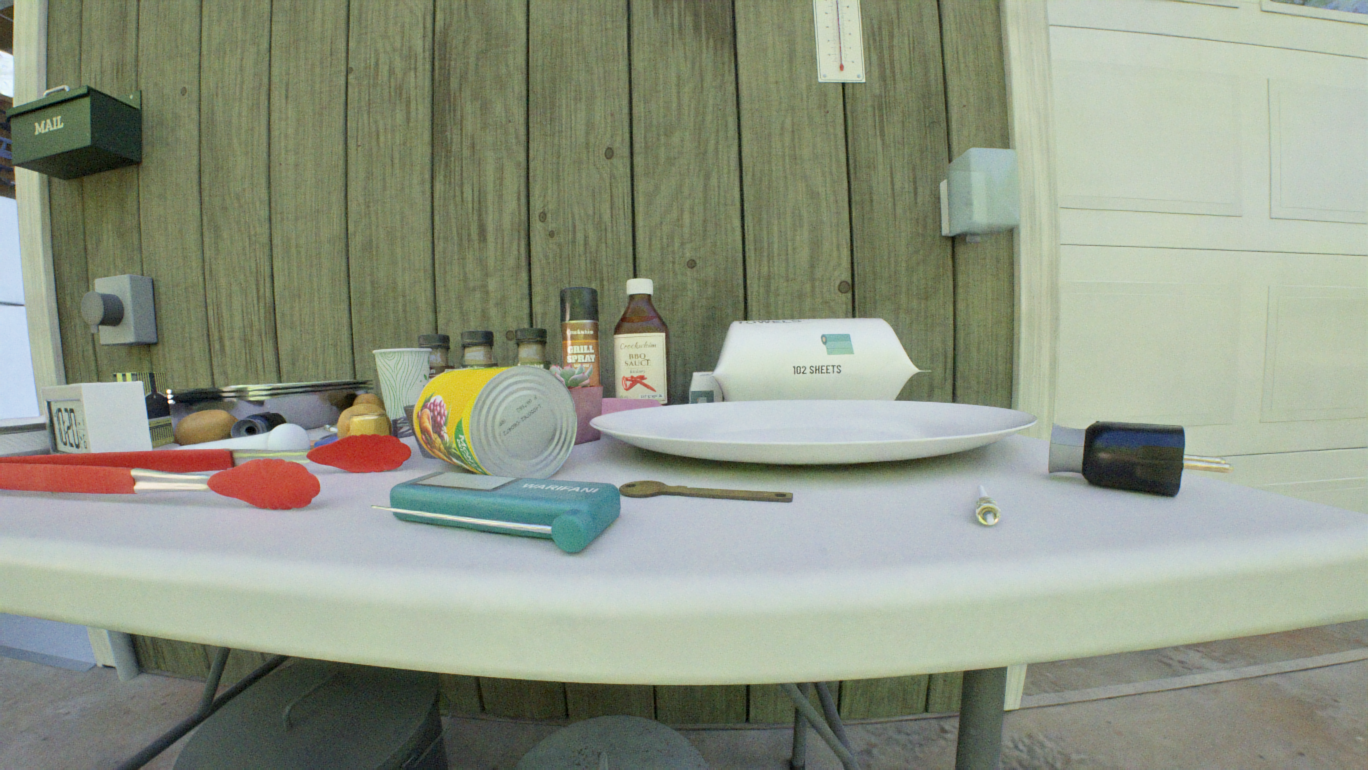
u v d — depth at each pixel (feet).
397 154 2.486
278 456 0.917
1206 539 0.439
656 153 2.430
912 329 2.472
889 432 1.198
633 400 1.827
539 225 2.500
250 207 2.559
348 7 2.413
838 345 1.631
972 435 0.735
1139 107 2.653
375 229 2.541
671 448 0.870
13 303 4.234
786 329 1.693
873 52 2.310
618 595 0.448
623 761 1.651
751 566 0.479
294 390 1.622
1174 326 2.801
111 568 0.475
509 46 2.391
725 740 2.683
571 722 2.860
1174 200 2.711
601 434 1.465
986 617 0.424
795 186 2.417
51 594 0.482
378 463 0.960
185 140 2.528
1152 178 2.704
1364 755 1.877
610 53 2.375
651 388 2.001
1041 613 0.421
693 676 0.445
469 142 2.463
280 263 2.590
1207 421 2.855
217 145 2.523
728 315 2.511
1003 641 0.426
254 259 2.595
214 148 2.526
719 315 2.513
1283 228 2.691
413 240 2.539
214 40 2.446
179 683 2.930
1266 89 2.587
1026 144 2.262
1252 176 2.665
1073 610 0.419
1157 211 2.730
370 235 2.546
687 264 2.490
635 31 2.355
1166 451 0.568
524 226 2.504
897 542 0.516
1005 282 2.417
